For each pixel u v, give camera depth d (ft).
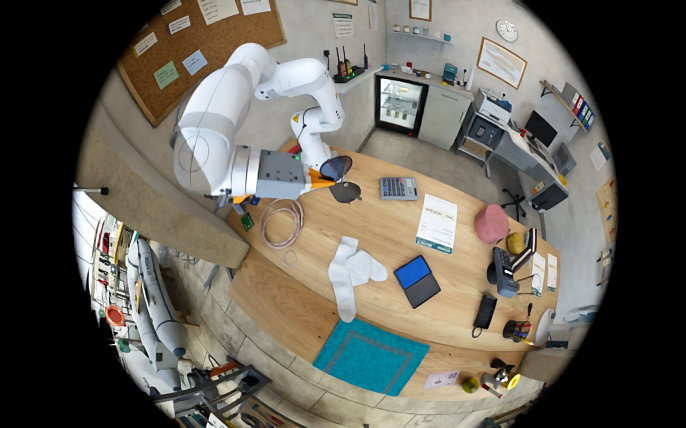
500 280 0.975
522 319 0.783
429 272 1.395
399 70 4.440
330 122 1.273
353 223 1.795
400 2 1.918
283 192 0.737
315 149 1.713
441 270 1.417
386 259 1.565
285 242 1.746
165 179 0.952
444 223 1.645
